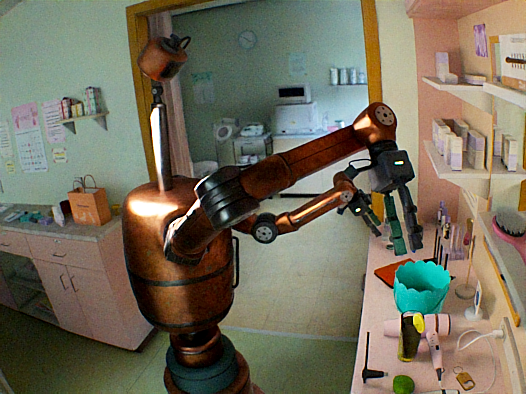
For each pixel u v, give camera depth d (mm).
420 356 975
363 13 1558
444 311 1147
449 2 955
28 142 2386
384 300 1264
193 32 4719
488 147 1171
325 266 3129
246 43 4574
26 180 2525
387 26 1551
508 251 532
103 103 2090
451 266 1398
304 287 2868
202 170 4146
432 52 1518
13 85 2266
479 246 1288
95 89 1996
